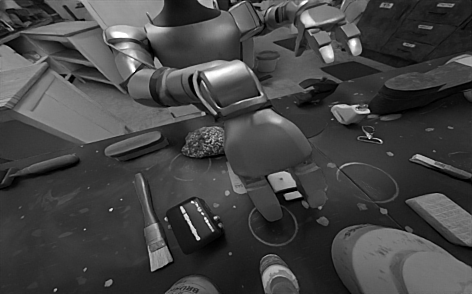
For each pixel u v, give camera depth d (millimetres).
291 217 241
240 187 282
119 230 254
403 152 296
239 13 338
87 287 209
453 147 293
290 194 241
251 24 359
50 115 796
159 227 241
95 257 232
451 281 116
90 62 1851
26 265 234
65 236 256
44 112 773
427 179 259
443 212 209
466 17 1365
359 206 241
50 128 766
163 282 205
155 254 217
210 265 212
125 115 1913
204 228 205
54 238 256
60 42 2253
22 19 2637
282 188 244
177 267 214
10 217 289
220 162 324
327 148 320
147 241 229
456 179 254
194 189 289
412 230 215
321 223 231
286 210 249
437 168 262
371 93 426
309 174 158
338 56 2405
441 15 1479
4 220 286
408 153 294
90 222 267
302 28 319
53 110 829
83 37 1659
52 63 2588
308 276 195
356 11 2507
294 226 233
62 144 1197
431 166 266
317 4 316
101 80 2223
